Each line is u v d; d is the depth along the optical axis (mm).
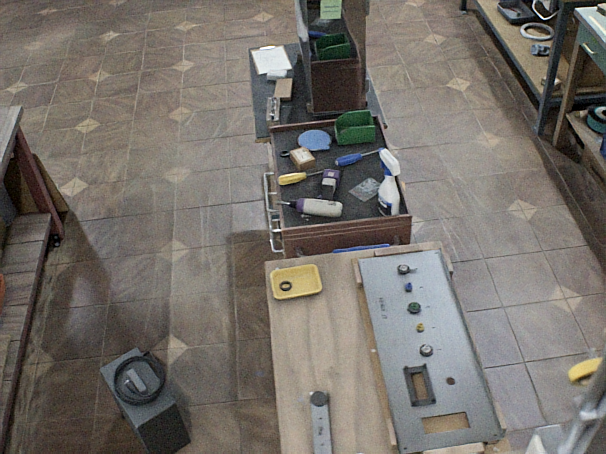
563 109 3390
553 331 2717
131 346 2804
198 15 4949
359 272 1887
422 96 3993
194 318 2893
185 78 4310
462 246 3096
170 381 2668
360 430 1580
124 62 4519
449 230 3176
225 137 3822
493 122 3767
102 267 3146
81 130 3970
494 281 2933
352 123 2467
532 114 3802
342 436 1571
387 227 2121
